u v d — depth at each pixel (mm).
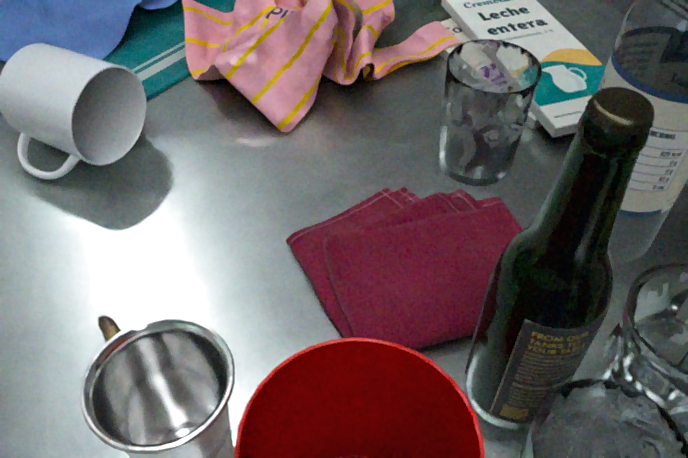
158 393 377
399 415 346
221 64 589
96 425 304
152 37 699
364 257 471
